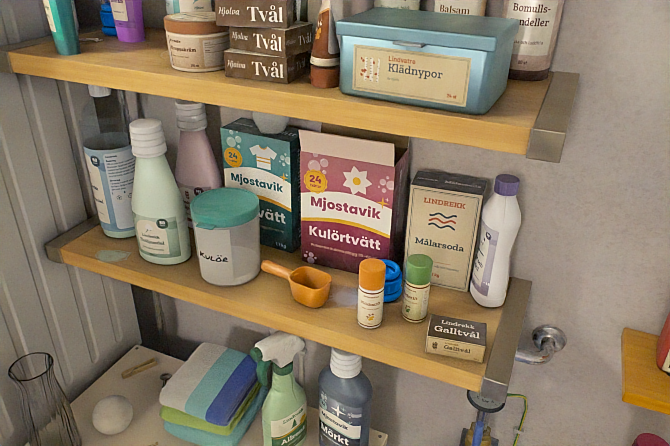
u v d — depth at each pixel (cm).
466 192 80.5
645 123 73.9
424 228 85.3
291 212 93.3
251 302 85.2
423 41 57.5
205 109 102.3
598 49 72.3
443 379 75.2
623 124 75.0
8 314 95.9
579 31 72.3
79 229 103.2
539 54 69.2
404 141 86.8
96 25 104.0
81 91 99.8
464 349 74.0
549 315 92.4
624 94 73.4
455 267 86.7
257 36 67.6
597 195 80.6
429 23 59.9
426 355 75.6
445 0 71.7
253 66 68.9
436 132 60.1
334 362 91.1
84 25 105.1
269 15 65.3
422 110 60.3
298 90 66.2
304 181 87.7
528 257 89.3
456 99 58.6
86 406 111.1
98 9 102.1
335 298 86.3
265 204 95.1
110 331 120.2
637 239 81.0
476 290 85.1
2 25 83.8
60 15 76.9
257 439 104.8
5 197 90.4
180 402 99.9
